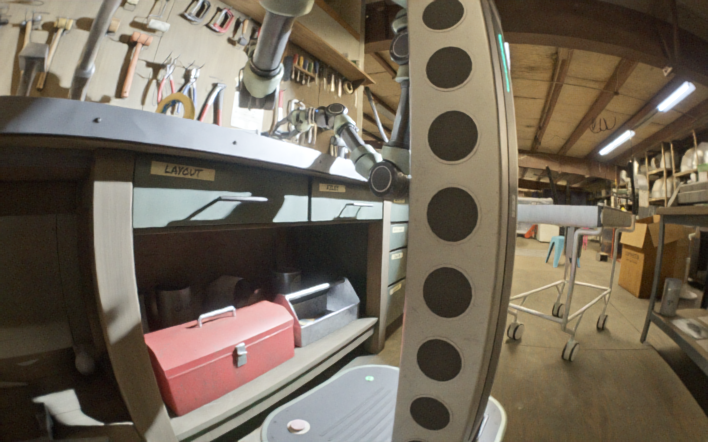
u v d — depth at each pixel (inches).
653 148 162.82
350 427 19.76
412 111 13.24
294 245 65.37
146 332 30.20
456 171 12.11
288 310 39.26
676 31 30.76
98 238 12.65
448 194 12.38
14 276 15.62
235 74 49.22
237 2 42.55
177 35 35.38
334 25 79.17
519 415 29.79
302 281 64.95
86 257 25.28
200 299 47.84
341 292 53.30
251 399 24.96
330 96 79.23
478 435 17.32
